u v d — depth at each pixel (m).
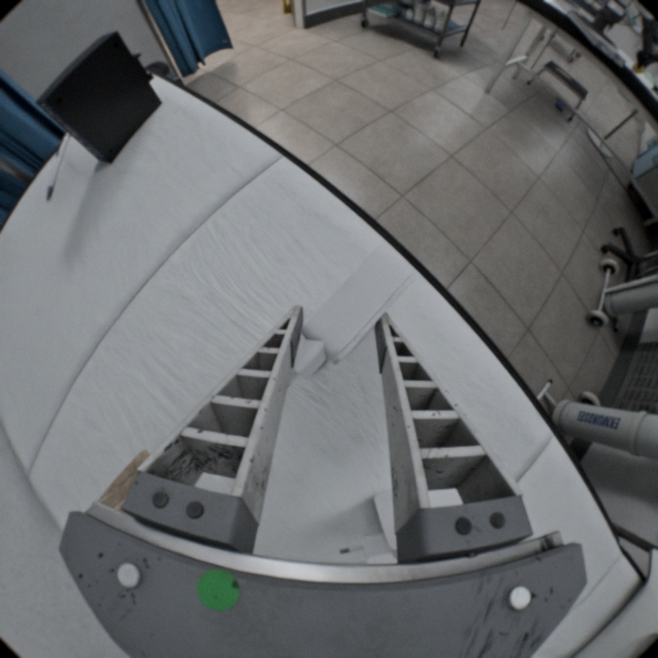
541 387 0.943
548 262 0.997
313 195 0.217
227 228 0.214
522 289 0.984
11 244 0.220
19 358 0.204
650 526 0.303
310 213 0.215
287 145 1.050
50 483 0.189
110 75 0.145
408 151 1.046
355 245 0.212
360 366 0.203
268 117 1.070
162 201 0.218
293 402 0.201
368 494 0.193
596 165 1.073
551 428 0.201
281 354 0.107
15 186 0.352
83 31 0.369
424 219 1.011
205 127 0.227
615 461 0.620
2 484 0.153
